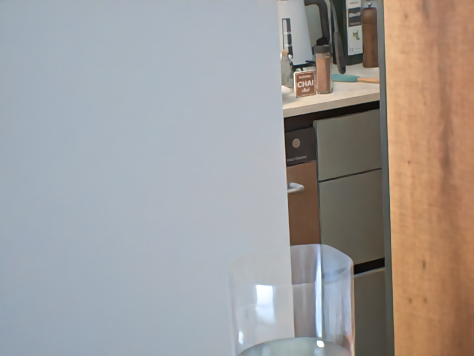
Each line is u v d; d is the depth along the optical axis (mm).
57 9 1161
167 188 1259
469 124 2657
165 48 1232
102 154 1211
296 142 3066
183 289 1289
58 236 1199
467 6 2600
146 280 1262
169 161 1255
